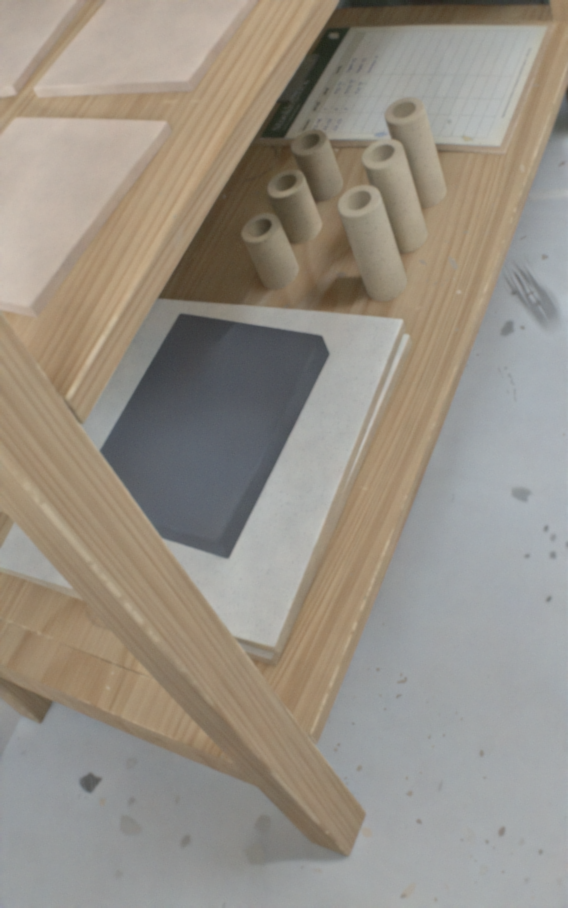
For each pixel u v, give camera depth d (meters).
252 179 1.099
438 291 0.906
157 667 0.562
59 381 0.445
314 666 0.734
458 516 0.956
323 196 1.030
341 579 0.769
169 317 0.974
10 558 0.866
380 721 0.864
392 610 0.923
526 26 1.092
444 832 0.788
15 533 0.882
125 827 0.886
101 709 0.778
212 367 0.876
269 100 0.540
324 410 0.839
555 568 0.889
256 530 0.793
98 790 0.917
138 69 0.572
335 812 0.759
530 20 1.108
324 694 0.718
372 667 0.897
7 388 0.401
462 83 1.066
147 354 0.955
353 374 0.851
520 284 1.096
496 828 0.775
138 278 0.468
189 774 0.897
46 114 0.598
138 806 0.894
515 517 0.933
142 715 0.761
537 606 0.874
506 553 0.915
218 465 0.810
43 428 0.423
